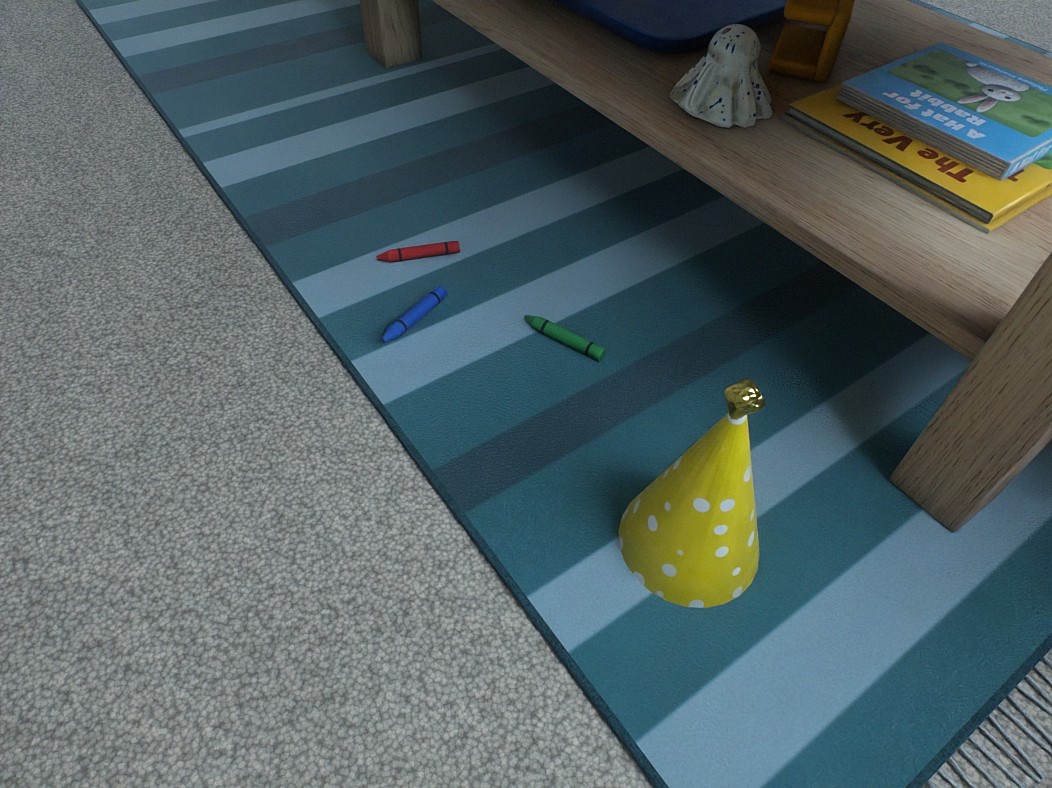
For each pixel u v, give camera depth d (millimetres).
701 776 430
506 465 574
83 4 1134
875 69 678
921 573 522
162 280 718
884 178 610
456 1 832
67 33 1077
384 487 565
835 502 560
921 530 546
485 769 434
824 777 431
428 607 501
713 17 812
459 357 651
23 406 608
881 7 856
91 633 482
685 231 786
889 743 445
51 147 871
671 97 689
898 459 589
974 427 490
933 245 550
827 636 489
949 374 655
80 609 493
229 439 591
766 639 486
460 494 555
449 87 987
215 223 781
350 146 880
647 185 843
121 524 537
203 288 712
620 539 531
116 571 512
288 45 1058
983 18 1213
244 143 878
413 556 526
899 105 632
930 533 544
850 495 565
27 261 731
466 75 1012
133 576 510
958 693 466
